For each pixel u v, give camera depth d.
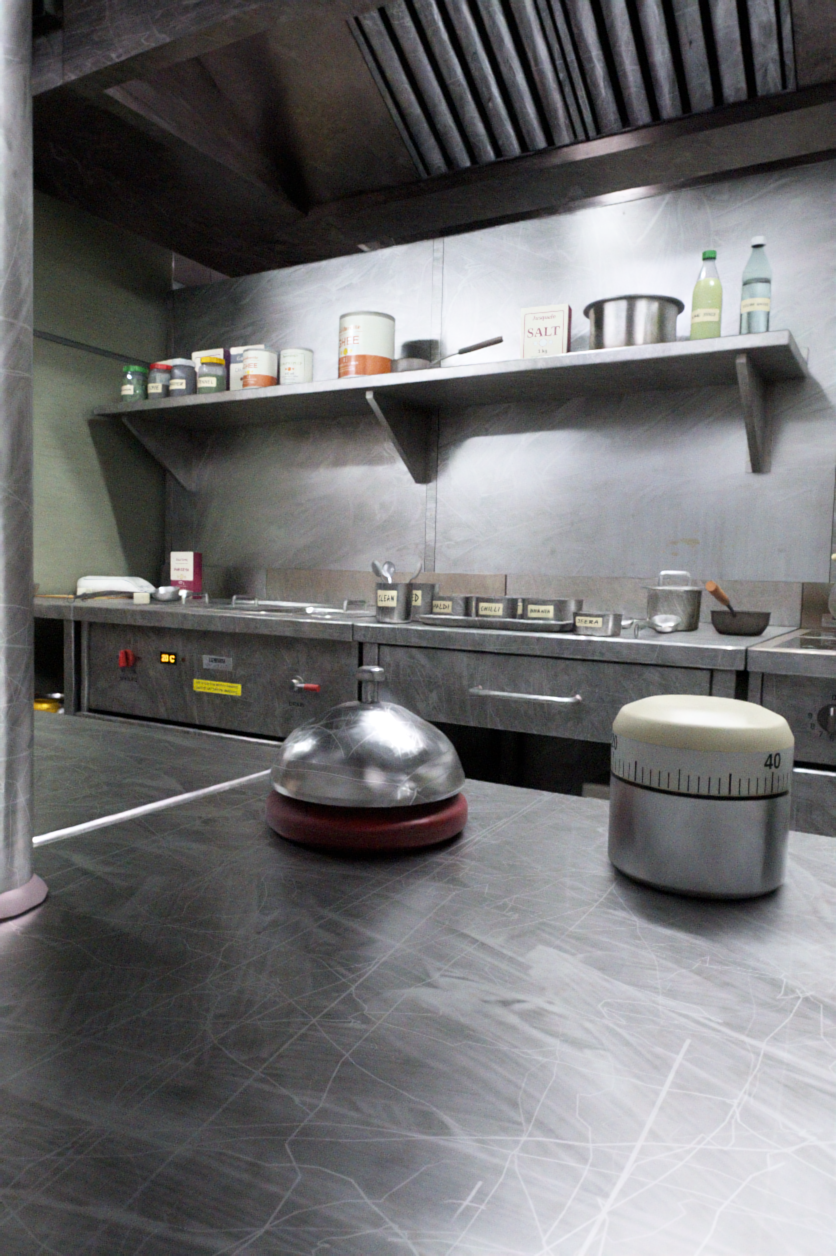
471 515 2.539
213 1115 0.168
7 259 0.249
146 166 2.748
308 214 2.709
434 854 0.328
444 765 0.341
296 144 2.522
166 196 2.966
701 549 2.213
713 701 0.314
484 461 2.510
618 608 2.302
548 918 0.269
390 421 2.426
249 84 2.390
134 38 1.881
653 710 0.301
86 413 2.869
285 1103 0.172
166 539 3.167
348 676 1.858
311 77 2.319
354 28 2.167
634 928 0.264
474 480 2.529
